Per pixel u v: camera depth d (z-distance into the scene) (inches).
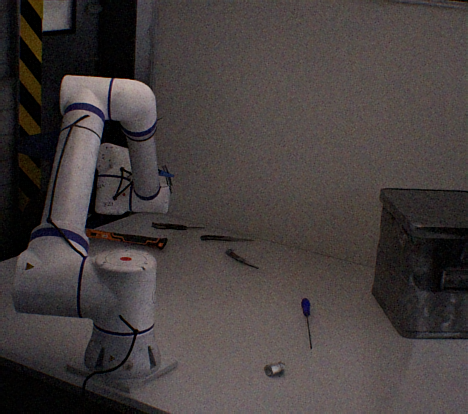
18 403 135.75
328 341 111.75
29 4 185.72
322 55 133.84
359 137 133.51
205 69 144.33
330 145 136.11
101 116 110.00
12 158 192.98
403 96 128.89
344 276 132.43
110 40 230.48
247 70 140.59
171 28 145.98
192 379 100.52
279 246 142.67
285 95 138.19
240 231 147.11
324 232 139.53
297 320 117.00
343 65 132.50
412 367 106.52
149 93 111.26
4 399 155.08
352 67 131.86
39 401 136.74
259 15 137.67
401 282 114.52
